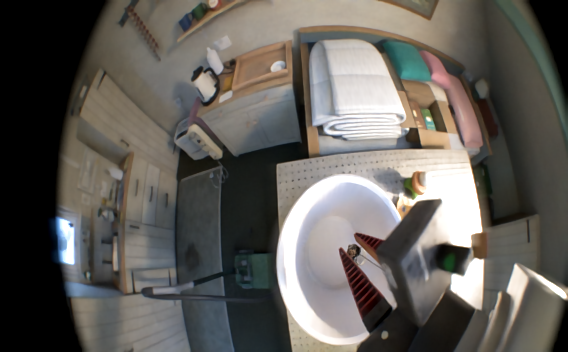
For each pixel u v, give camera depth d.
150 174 0.999
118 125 0.460
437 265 0.060
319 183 0.299
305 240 0.511
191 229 1.443
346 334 0.263
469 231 0.526
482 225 1.394
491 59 0.581
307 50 0.946
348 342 0.246
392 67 0.954
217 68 0.868
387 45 0.879
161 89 0.804
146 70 0.528
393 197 0.570
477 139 0.889
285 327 1.282
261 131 1.270
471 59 0.793
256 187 1.519
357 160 0.588
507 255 0.736
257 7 0.667
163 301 0.952
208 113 0.897
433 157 0.593
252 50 0.951
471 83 1.086
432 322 0.067
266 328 1.277
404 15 0.727
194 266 1.367
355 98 0.720
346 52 0.783
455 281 0.489
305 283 0.412
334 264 0.521
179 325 1.093
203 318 1.262
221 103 0.857
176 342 0.946
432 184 0.570
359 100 0.717
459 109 0.896
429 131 0.786
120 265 0.484
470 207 0.548
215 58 0.797
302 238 0.450
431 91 0.859
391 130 0.857
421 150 0.598
